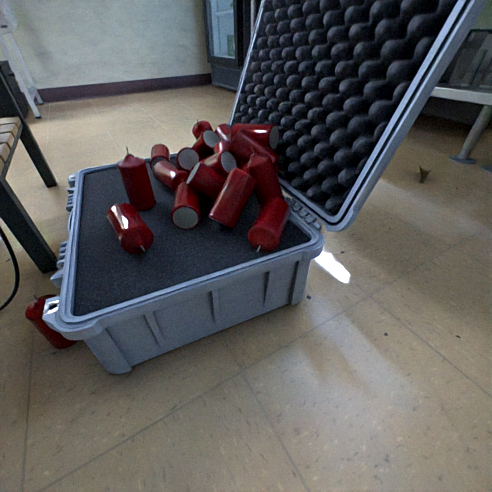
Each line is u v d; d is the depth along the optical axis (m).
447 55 0.298
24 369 0.430
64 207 0.834
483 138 1.248
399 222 0.728
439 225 0.713
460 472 0.319
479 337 0.455
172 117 1.694
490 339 0.452
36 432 0.361
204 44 2.494
